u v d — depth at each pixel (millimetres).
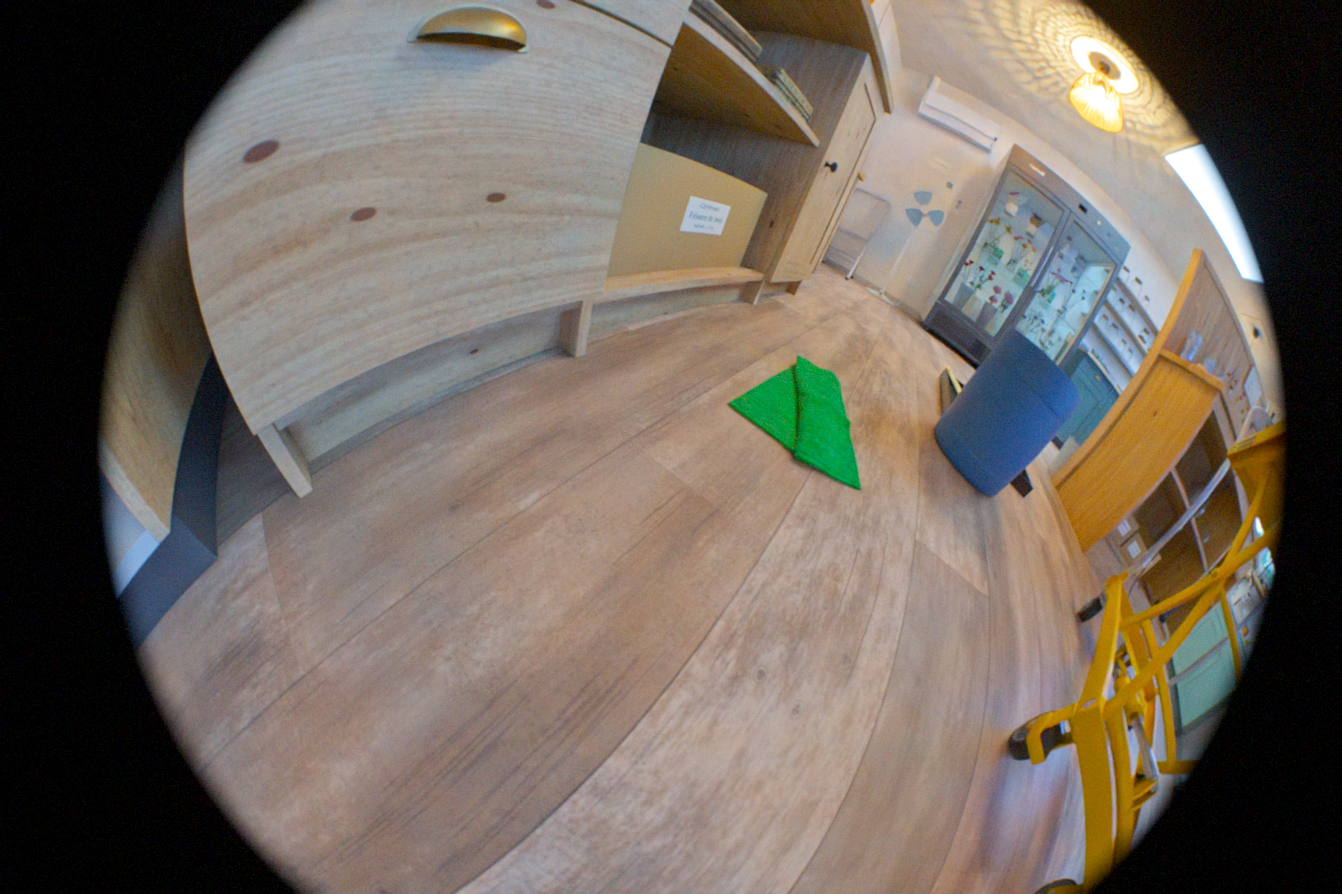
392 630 165
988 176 1607
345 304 149
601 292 401
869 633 290
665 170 405
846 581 332
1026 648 310
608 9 109
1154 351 419
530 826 107
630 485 342
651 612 256
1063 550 596
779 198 715
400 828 60
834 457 477
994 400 521
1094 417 1577
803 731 207
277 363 113
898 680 255
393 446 270
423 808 83
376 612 167
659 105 602
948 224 2139
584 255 336
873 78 446
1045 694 244
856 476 466
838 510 410
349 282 142
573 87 168
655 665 225
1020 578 431
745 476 403
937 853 98
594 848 108
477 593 217
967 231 1984
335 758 69
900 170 2118
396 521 224
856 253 2848
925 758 189
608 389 442
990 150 1389
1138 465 482
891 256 2656
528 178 215
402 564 203
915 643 291
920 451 618
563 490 312
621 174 289
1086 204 808
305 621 124
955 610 339
